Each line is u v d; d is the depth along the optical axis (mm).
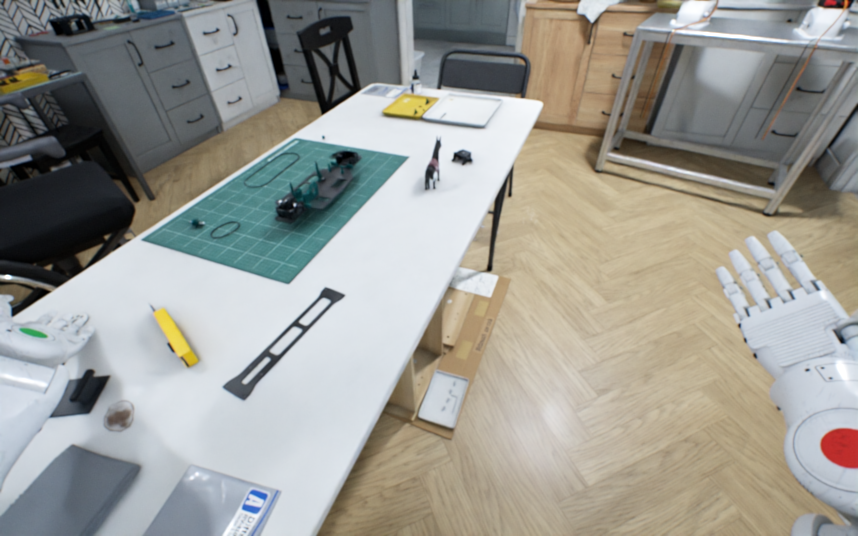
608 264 1930
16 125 2377
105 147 2234
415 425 1349
